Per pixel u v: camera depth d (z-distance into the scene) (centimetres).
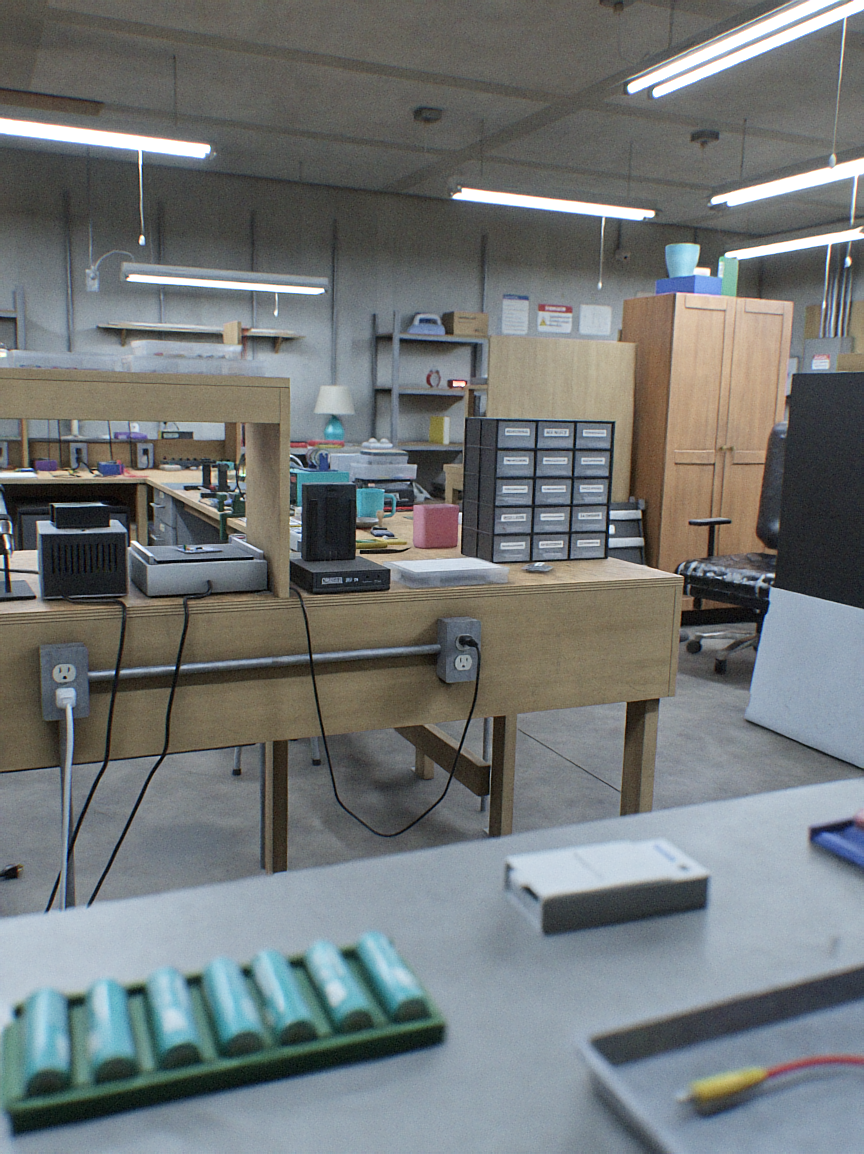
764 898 65.1
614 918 61.6
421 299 728.5
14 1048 46.8
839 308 768.8
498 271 749.0
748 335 555.6
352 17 385.9
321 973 51.8
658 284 569.6
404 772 337.9
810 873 68.8
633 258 793.2
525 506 224.9
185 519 391.4
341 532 195.5
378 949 53.6
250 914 61.3
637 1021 48.3
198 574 178.3
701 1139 43.2
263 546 187.7
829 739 365.7
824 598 379.5
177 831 287.4
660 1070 47.6
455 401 752.0
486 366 757.5
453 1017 51.6
